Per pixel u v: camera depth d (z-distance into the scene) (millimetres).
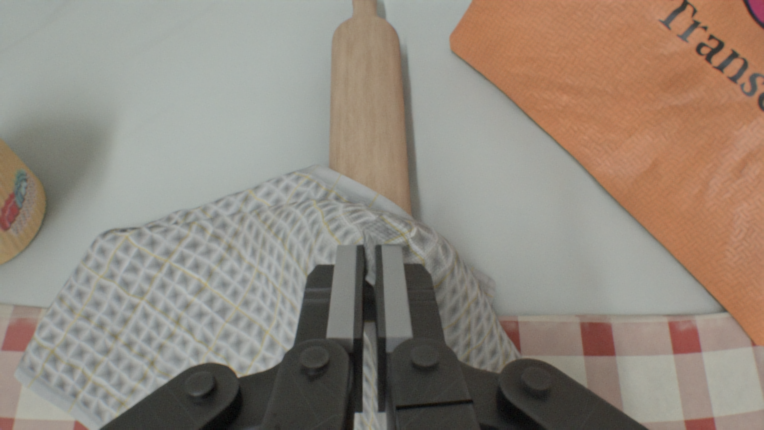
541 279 235
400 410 67
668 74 220
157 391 69
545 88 258
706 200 220
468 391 77
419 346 78
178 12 303
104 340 201
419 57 293
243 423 70
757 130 206
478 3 262
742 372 214
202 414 65
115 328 203
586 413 67
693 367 215
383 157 213
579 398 69
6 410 193
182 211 231
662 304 231
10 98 269
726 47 202
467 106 278
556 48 244
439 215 247
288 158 258
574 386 71
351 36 245
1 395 195
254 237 206
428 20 308
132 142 259
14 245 220
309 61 288
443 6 314
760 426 203
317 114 271
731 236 217
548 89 257
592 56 237
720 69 205
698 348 219
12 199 208
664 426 204
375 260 110
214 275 212
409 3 314
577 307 229
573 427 64
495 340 179
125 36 293
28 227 223
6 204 204
